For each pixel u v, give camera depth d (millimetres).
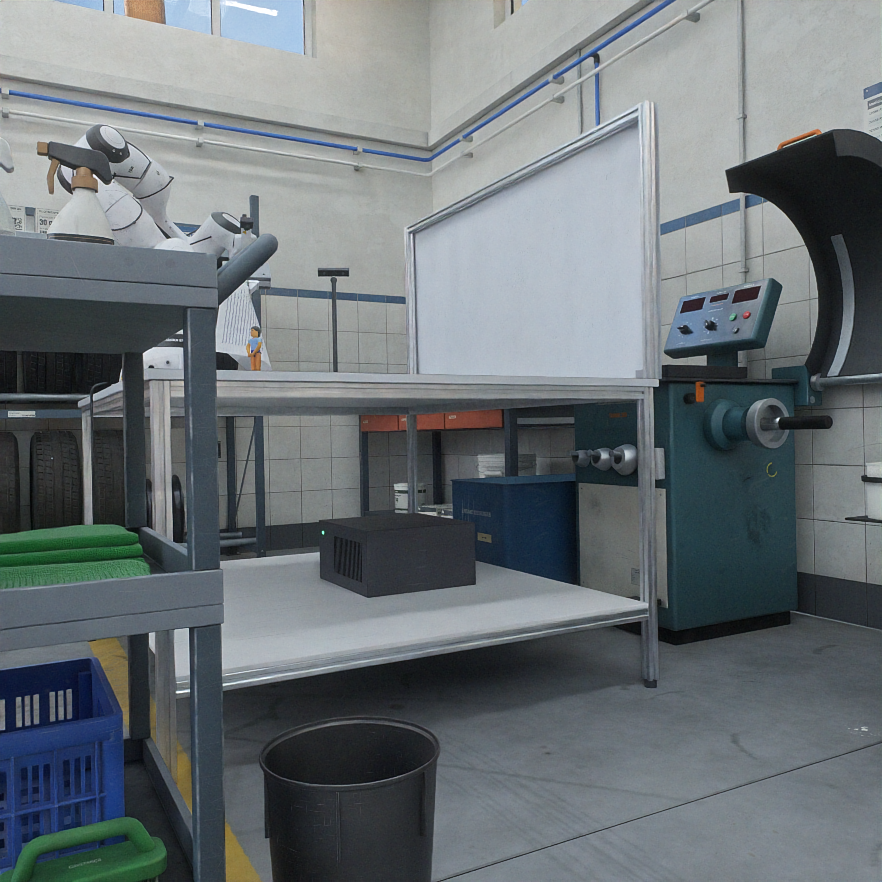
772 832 1392
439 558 2416
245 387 1660
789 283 3041
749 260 3200
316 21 5113
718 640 2652
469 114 4935
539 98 4405
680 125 3508
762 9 3128
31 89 4351
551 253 2603
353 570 2389
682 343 3085
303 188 5065
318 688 2227
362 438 5099
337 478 5159
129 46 4586
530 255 2701
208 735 822
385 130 5267
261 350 2243
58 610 756
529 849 1349
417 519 2592
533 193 2683
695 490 2611
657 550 2624
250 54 4912
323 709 2056
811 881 1241
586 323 2449
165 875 916
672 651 2530
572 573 3116
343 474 5178
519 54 4564
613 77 3879
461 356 3107
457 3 5158
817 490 2953
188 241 2414
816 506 2958
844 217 2693
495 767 1680
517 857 1324
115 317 878
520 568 3003
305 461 5059
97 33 4508
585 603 2176
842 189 2614
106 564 968
